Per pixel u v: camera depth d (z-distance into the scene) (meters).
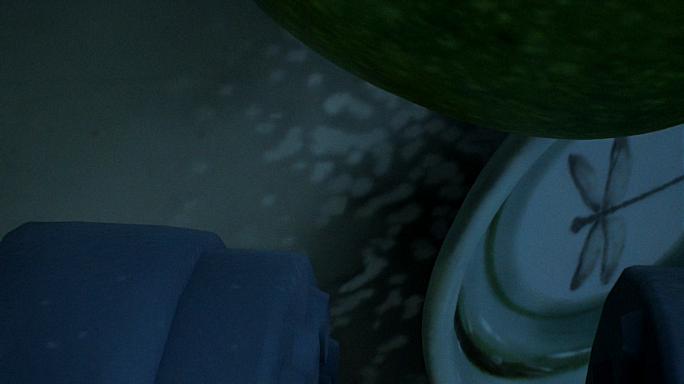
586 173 0.258
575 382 0.285
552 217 0.261
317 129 0.235
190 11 0.211
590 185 0.261
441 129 0.248
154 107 0.218
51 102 0.209
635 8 0.124
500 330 0.271
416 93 0.144
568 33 0.128
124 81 0.213
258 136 0.231
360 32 0.136
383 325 0.272
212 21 0.214
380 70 0.142
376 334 0.273
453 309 0.239
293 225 0.246
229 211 0.237
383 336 0.274
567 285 0.275
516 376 0.276
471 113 0.144
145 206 0.229
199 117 0.223
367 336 0.272
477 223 0.230
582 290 0.279
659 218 0.277
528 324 0.275
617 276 0.281
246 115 0.227
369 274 0.261
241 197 0.237
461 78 0.137
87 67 0.208
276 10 0.144
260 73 0.223
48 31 0.202
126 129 0.218
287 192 0.241
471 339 0.264
